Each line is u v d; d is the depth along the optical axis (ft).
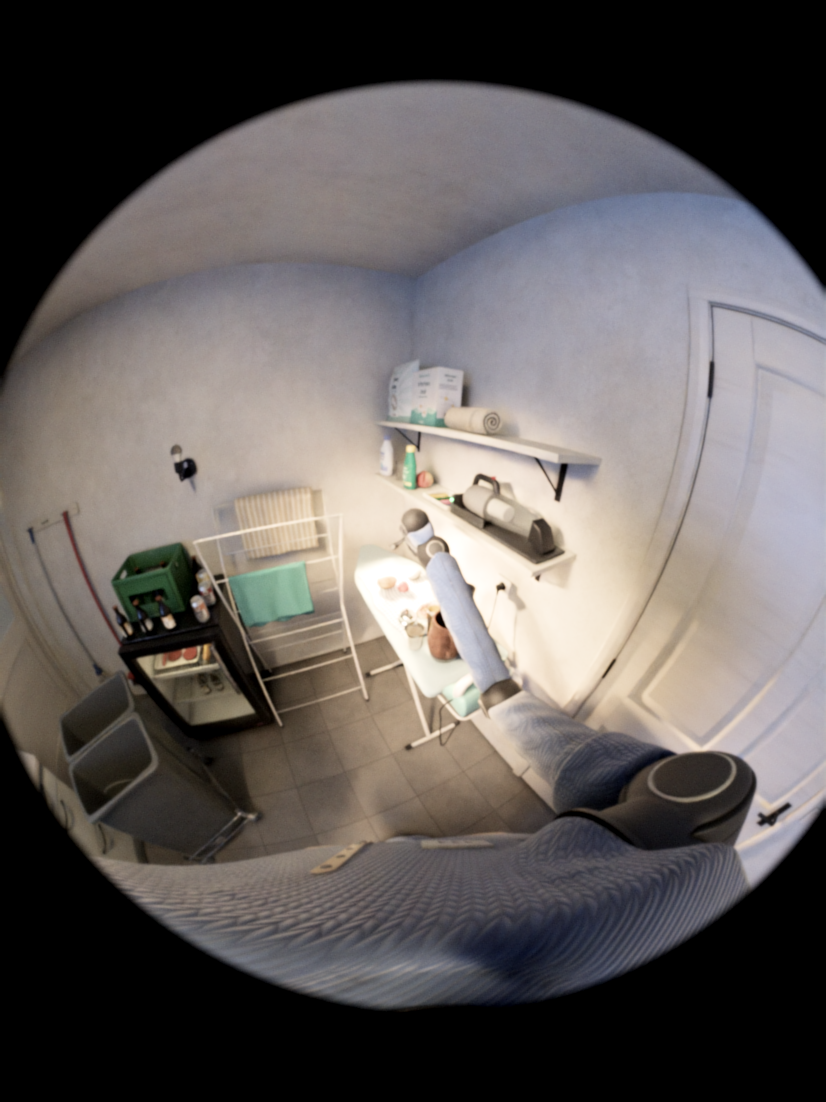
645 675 2.056
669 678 1.827
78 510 2.071
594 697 2.600
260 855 1.992
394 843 0.623
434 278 3.361
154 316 1.764
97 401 1.734
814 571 0.652
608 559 2.318
